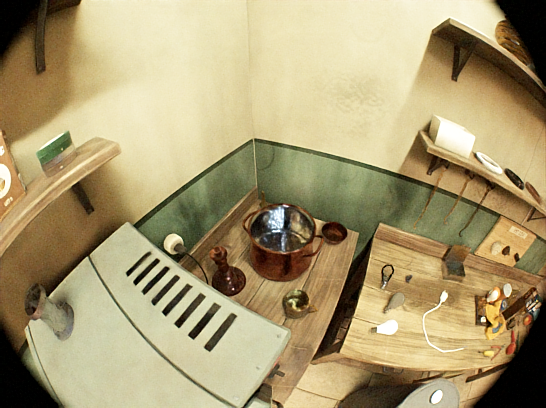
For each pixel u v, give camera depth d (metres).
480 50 0.186
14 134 0.121
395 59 0.444
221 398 0.144
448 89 0.386
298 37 0.562
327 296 0.656
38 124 0.175
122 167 0.413
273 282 0.721
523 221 0.299
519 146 0.247
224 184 0.842
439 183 0.573
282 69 0.671
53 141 0.169
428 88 0.432
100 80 0.277
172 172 0.575
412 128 0.543
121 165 0.409
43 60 0.117
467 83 0.323
